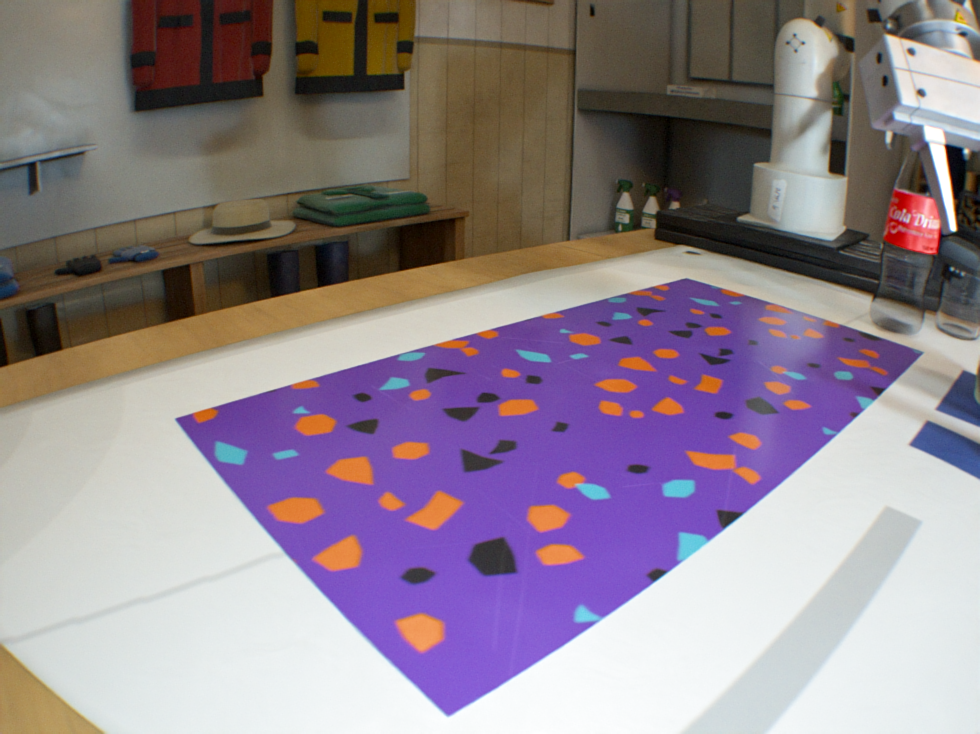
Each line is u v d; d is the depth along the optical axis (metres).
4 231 1.566
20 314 1.683
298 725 0.195
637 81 3.107
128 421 0.387
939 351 0.537
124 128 1.728
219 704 0.199
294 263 1.931
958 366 0.503
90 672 0.201
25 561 0.252
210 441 0.368
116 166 1.753
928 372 0.488
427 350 0.505
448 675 0.220
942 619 0.229
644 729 0.198
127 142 1.751
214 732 0.187
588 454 0.367
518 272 0.724
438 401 0.425
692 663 0.225
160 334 0.538
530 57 2.675
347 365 0.477
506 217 2.877
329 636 0.237
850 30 0.766
